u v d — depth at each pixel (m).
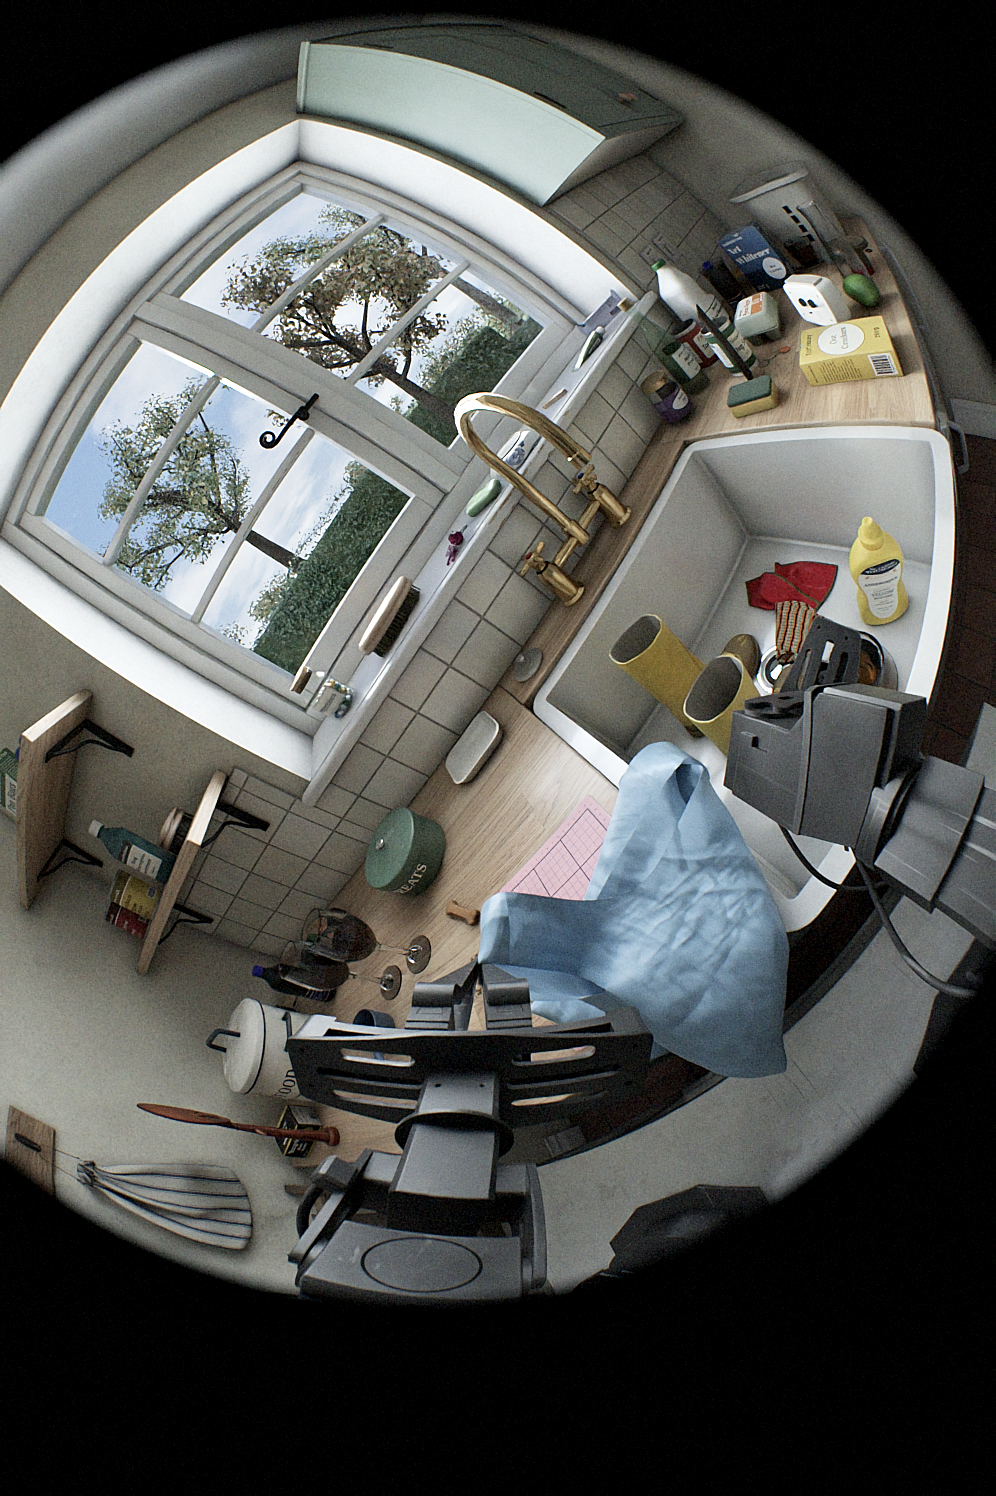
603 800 0.410
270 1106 0.423
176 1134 0.242
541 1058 0.253
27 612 0.514
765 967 0.150
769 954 0.154
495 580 0.685
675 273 0.456
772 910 0.175
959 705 0.307
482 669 0.727
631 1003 0.180
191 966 0.669
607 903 0.255
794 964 0.471
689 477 0.566
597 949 0.237
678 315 0.547
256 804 0.711
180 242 0.457
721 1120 0.117
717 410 0.507
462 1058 0.100
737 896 0.197
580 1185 0.141
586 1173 0.156
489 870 0.498
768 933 0.164
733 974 0.161
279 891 0.784
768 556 0.564
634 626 0.511
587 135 0.193
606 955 0.228
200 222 0.441
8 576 0.518
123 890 0.571
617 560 0.611
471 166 0.393
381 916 0.635
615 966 0.210
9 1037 0.179
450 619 0.688
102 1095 0.225
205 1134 0.278
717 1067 0.127
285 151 0.357
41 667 0.548
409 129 0.299
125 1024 0.416
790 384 0.346
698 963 0.181
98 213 0.244
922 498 0.181
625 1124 0.309
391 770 0.748
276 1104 0.435
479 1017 0.347
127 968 0.545
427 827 0.619
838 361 0.219
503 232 0.567
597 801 0.416
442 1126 0.065
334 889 0.810
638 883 0.274
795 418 0.333
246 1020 0.447
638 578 0.596
